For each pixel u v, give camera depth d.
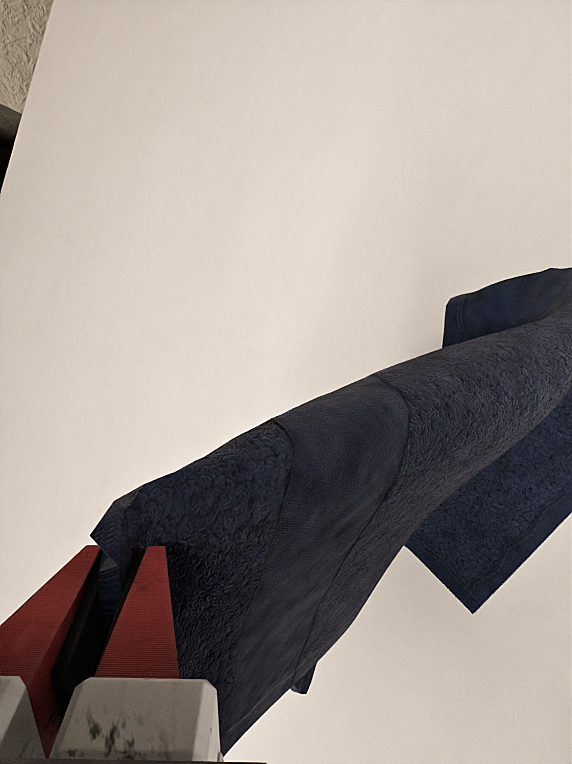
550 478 0.258
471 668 0.276
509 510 0.268
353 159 0.340
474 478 0.275
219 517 0.123
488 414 0.178
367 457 0.149
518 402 0.186
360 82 0.342
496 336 0.204
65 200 0.519
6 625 0.089
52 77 0.550
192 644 0.130
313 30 0.366
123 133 0.476
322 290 0.345
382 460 0.153
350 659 0.314
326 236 0.347
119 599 0.100
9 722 0.071
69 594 0.096
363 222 0.332
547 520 0.258
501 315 0.271
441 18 0.314
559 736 0.252
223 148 0.405
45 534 0.493
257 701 0.173
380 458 0.152
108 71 0.496
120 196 0.471
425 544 0.289
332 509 0.147
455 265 0.297
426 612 0.291
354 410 0.152
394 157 0.324
